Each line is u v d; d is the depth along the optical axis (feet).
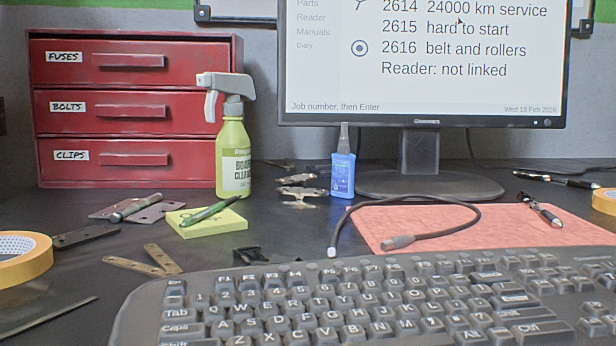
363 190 2.445
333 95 2.523
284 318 1.127
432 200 2.360
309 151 3.495
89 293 1.388
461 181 2.537
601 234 1.922
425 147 2.672
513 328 1.123
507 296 1.253
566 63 2.625
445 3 2.531
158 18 3.195
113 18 3.160
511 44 2.584
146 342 1.060
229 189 2.325
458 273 1.411
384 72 2.536
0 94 3.165
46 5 3.096
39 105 2.389
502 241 1.826
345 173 2.385
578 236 1.894
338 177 2.409
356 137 3.518
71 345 1.135
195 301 1.182
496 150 3.671
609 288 1.349
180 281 1.267
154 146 2.470
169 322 1.104
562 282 1.334
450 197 2.366
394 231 1.912
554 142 3.718
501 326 1.149
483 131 3.629
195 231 1.839
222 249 1.733
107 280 1.472
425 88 2.564
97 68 2.375
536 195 2.538
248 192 2.381
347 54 2.510
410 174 2.673
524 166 3.261
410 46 2.535
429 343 1.055
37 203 2.224
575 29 3.493
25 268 1.444
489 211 2.197
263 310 1.156
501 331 1.106
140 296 1.235
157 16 3.191
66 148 2.439
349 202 2.345
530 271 1.390
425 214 2.135
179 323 1.109
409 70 2.547
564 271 1.396
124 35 2.413
